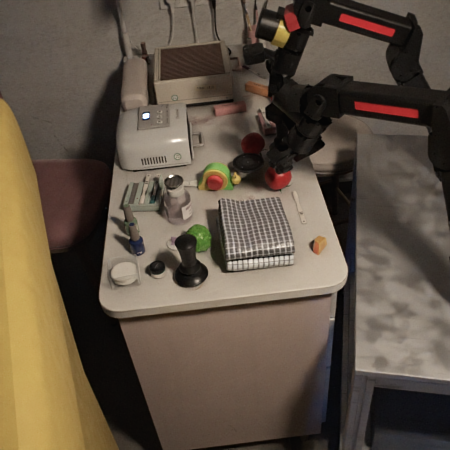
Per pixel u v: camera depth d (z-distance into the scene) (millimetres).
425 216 1317
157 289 1123
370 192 1398
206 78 1595
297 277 1120
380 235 1280
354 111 995
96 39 1920
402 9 1951
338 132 1913
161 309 1097
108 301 1109
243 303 1109
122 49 1953
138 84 1650
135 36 1926
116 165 1460
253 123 1566
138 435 1701
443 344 1049
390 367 1021
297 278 1118
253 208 1194
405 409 1434
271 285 1109
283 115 1157
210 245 1188
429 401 1446
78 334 2008
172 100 1632
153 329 1178
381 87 967
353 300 1843
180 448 1550
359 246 1259
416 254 1227
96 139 2191
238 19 1920
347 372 1655
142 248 1192
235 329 1205
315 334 1245
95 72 2001
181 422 1453
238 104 1601
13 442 314
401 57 1174
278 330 1222
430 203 1350
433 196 1369
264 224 1143
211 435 1516
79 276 2225
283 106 1097
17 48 1915
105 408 1778
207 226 1255
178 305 1094
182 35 1939
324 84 1014
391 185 1413
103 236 2394
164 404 1385
